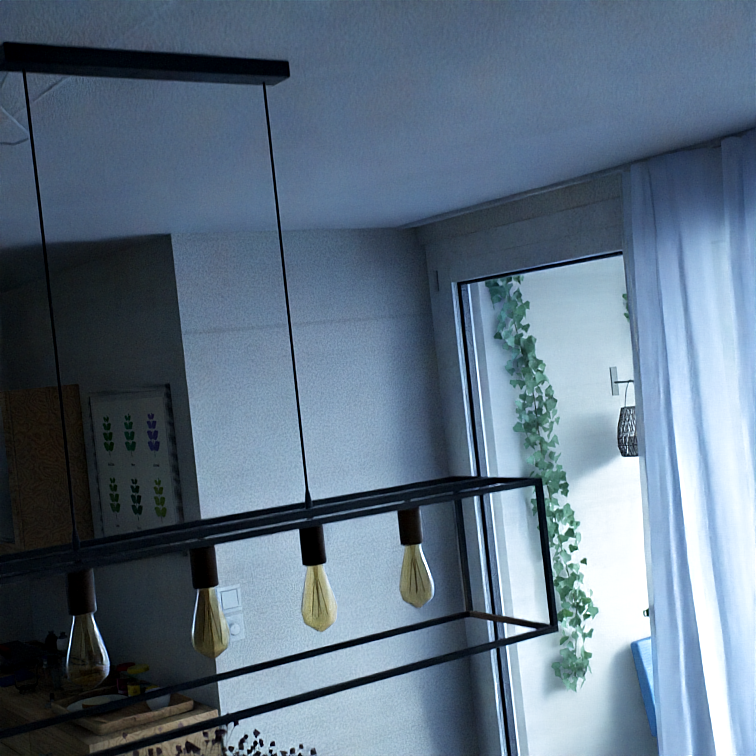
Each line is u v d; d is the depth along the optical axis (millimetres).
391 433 4563
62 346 5074
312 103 2367
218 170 2998
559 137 3044
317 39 1921
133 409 4477
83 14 1683
